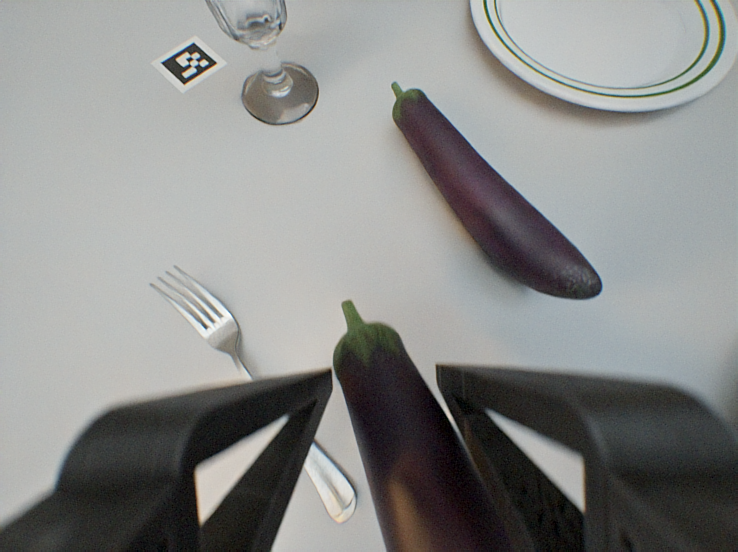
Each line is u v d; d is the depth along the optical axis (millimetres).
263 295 202
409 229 218
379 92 258
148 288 203
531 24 275
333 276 207
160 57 267
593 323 198
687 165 237
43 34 274
